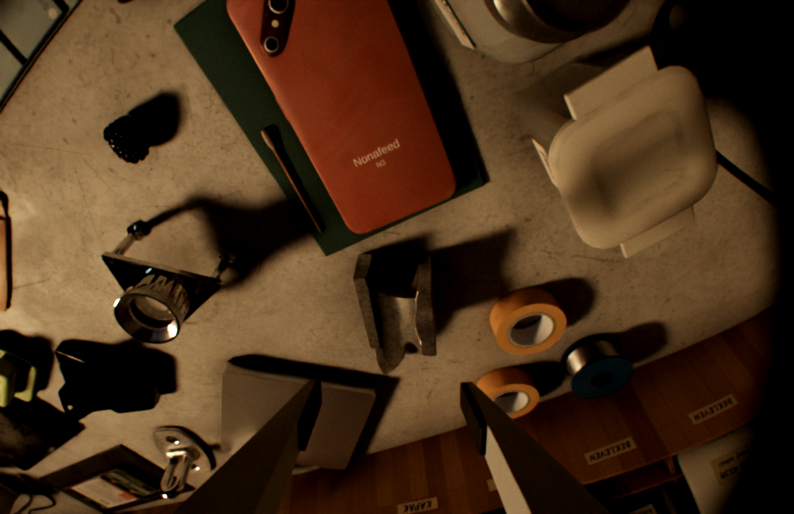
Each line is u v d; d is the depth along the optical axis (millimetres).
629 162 148
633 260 274
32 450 469
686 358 319
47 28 193
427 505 363
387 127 216
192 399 392
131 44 203
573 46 195
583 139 143
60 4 185
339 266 288
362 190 239
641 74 128
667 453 279
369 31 187
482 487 347
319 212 259
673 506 269
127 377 339
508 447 96
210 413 405
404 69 197
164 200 261
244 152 239
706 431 271
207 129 231
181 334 337
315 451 412
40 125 230
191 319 325
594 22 111
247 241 278
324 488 439
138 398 361
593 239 169
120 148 217
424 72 206
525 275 286
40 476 539
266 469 92
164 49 205
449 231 267
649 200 157
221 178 250
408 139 219
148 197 260
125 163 245
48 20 190
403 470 404
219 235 276
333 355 345
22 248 288
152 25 197
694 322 308
